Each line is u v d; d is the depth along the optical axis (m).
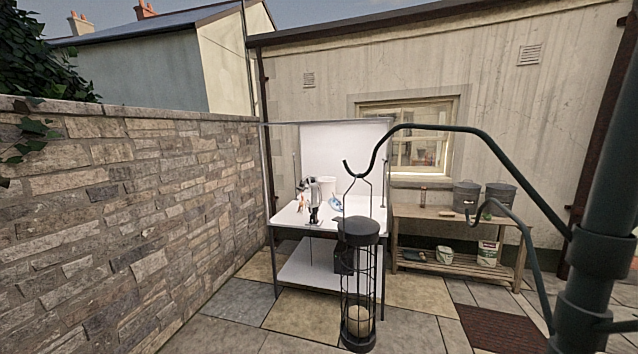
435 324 1.983
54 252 1.261
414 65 2.523
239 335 1.940
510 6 2.179
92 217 1.401
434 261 2.630
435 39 2.417
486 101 2.417
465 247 2.820
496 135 2.462
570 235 0.223
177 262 1.981
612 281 0.209
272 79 3.021
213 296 2.403
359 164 2.756
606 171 0.198
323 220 2.118
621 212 0.195
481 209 0.441
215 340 1.907
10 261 1.127
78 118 1.333
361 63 2.669
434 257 2.708
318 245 2.923
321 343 1.847
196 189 2.152
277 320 2.071
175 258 1.960
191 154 2.091
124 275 1.581
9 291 1.134
